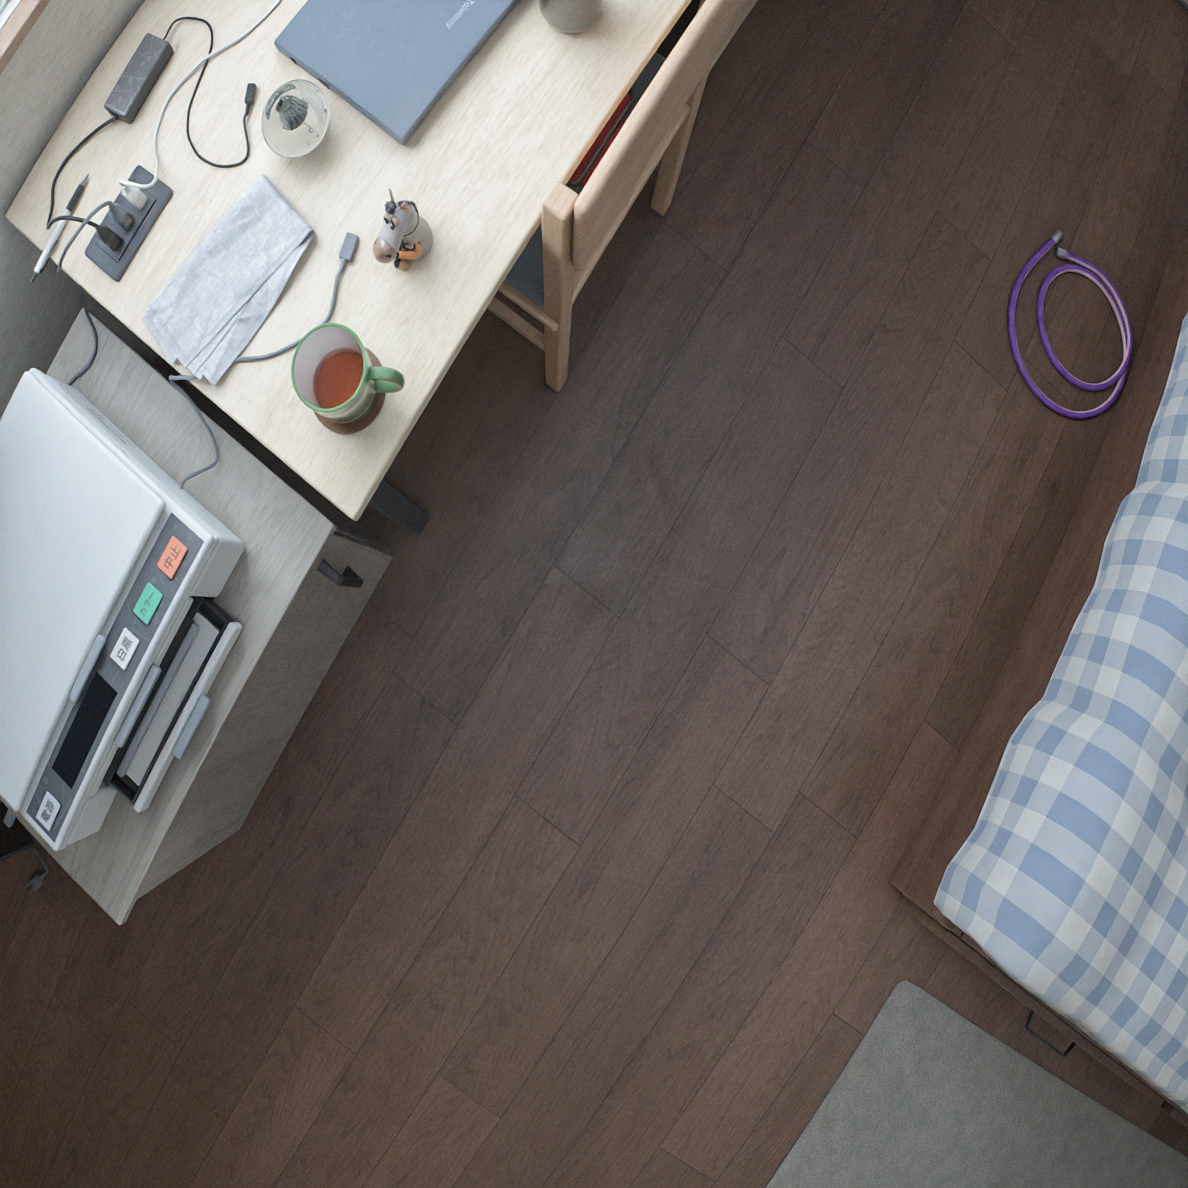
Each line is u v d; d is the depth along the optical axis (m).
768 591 1.758
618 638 1.753
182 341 1.029
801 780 1.749
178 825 1.226
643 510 1.760
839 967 1.738
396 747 1.743
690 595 1.757
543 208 0.971
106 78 1.048
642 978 1.735
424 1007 1.729
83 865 1.137
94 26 1.003
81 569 0.997
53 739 1.008
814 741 1.751
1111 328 1.783
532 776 1.744
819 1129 1.723
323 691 1.744
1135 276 1.788
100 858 1.138
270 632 1.149
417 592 1.752
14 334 1.226
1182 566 1.197
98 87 1.047
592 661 1.751
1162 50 1.811
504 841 1.740
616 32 1.054
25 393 1.003
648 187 1.779
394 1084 1.723
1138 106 1.803
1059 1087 1.729
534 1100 1.725
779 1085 1.730
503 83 1.051
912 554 1.763
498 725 1.746
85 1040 1.716
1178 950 1.154
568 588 1.755
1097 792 1.183
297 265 1.042
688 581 1.757
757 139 1.785
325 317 1.041
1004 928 1.209
